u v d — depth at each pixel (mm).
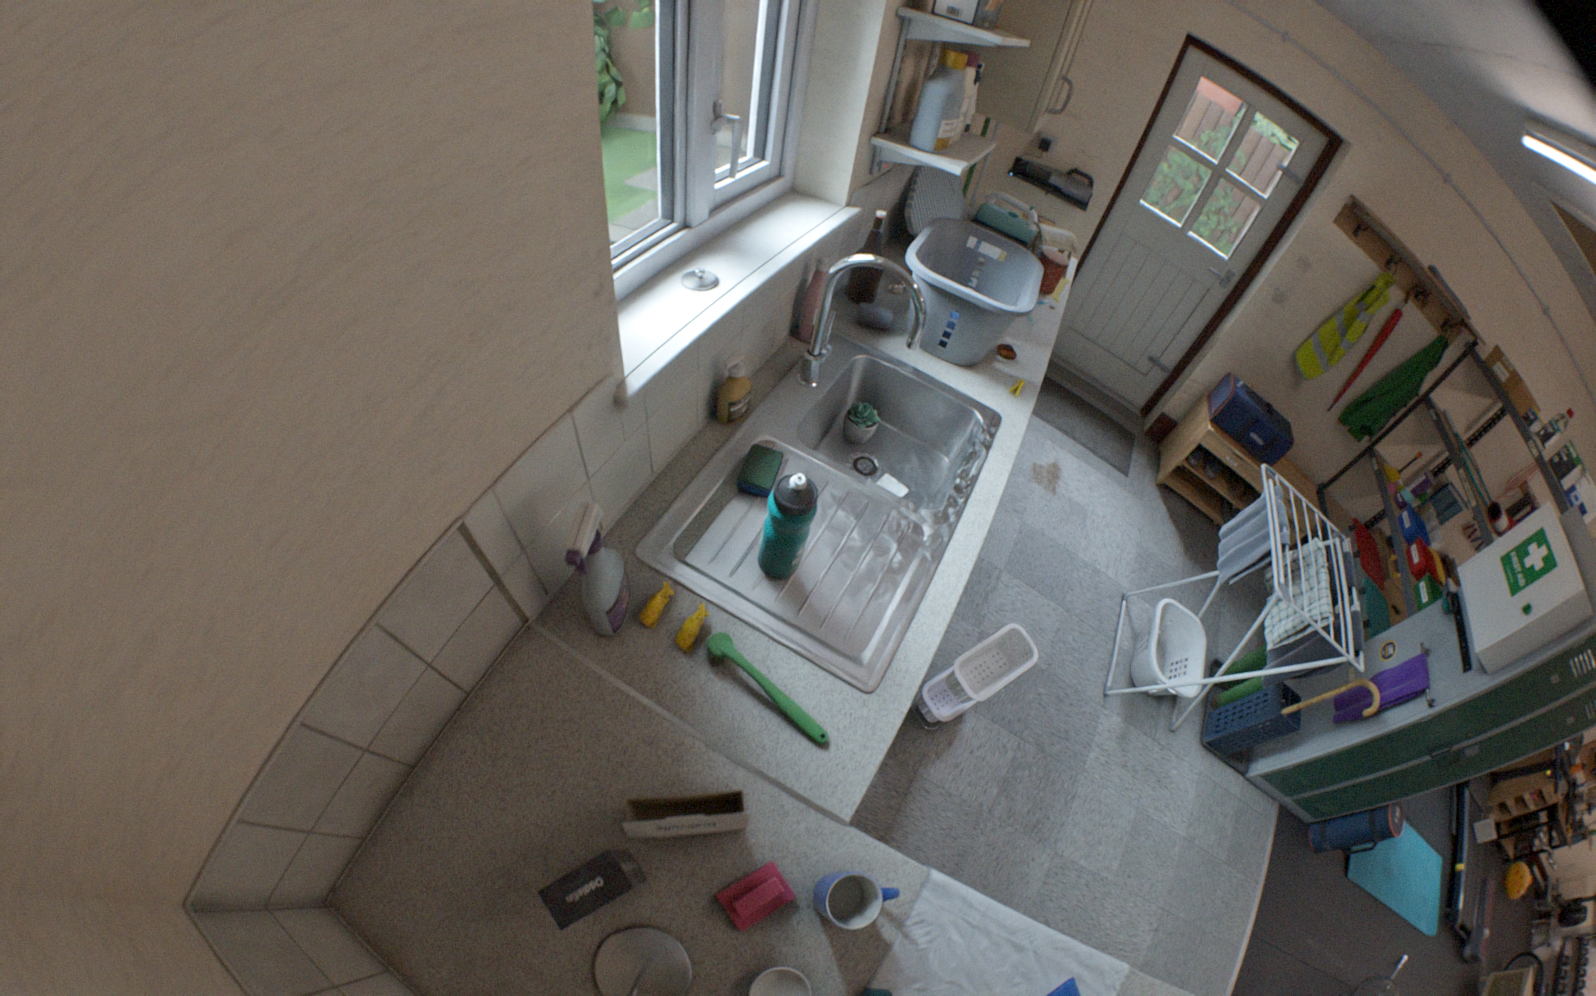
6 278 78
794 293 1125
